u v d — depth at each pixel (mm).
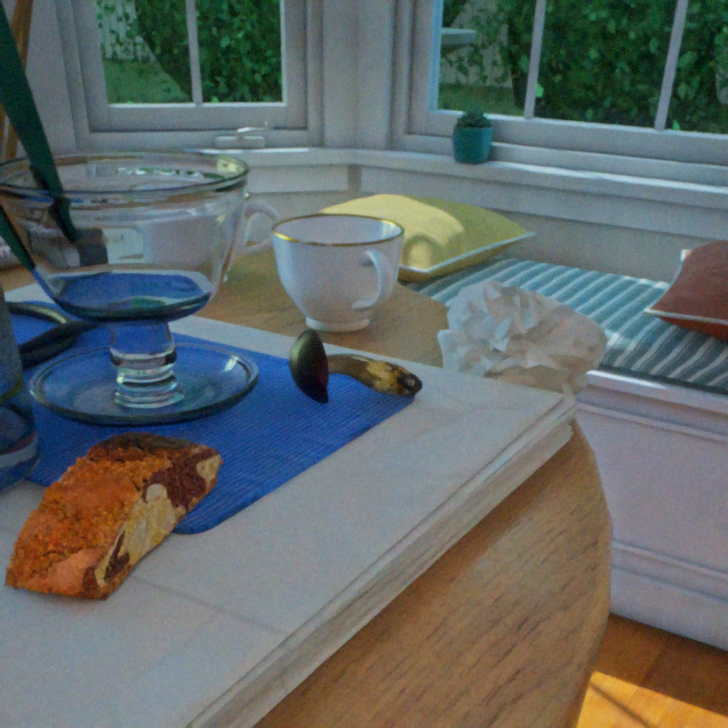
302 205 2100
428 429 435
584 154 1837
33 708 267
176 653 290
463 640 335
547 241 1932
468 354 498
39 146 338
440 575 371
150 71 6820
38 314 551
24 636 296
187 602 313
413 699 308
